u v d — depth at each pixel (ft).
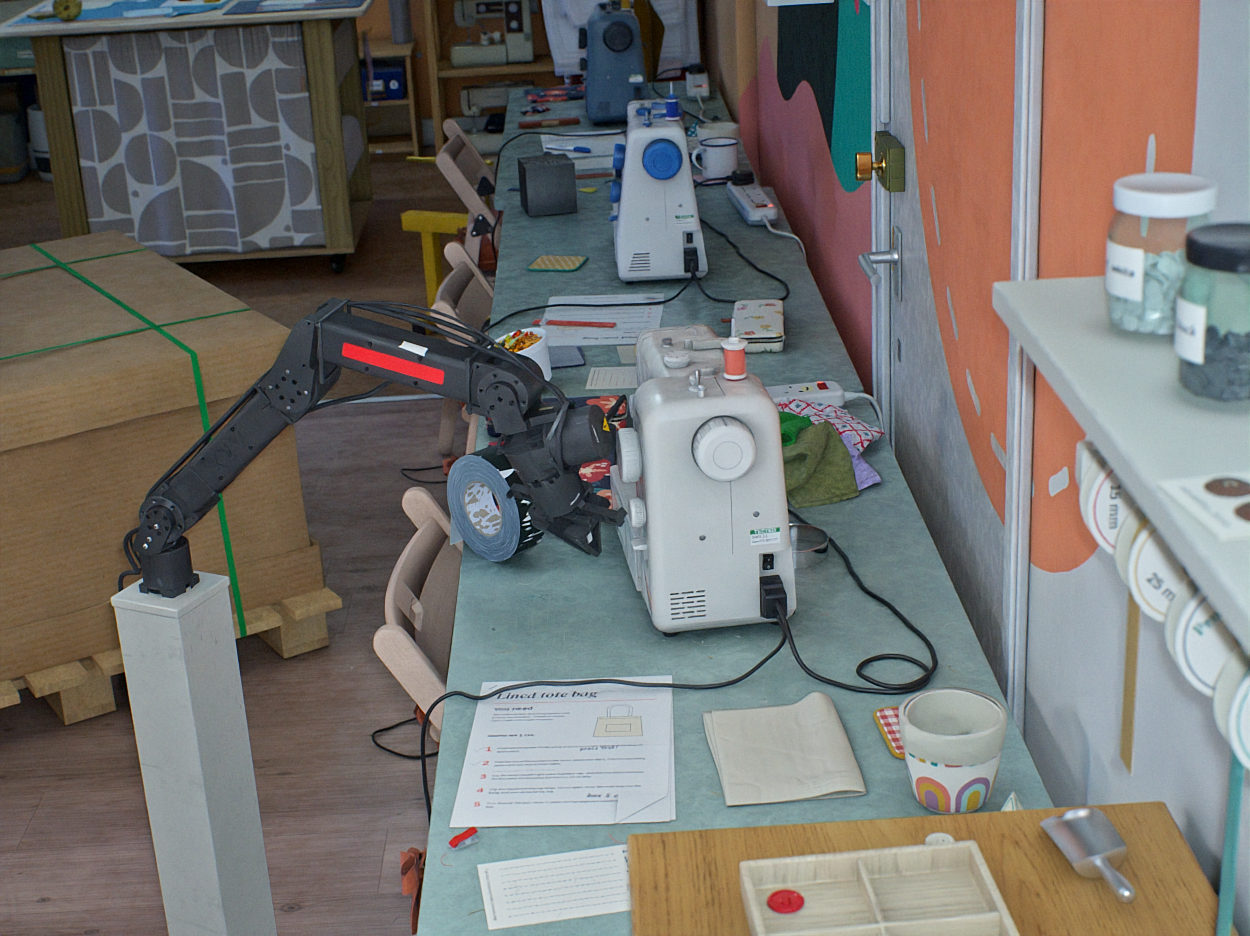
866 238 10.219
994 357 7.152
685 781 6.197
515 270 12.149
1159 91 4.854
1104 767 5.811
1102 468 4.257
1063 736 6.329
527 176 13.338
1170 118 4.776
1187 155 4.658
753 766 6.237
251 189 21.075
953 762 5.776
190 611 7.556
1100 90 5.411
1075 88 5.685
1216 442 3.372
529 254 12.501
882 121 9.175
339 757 11.310
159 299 12.658
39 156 26.923
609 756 6.363
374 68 26.854
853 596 7.429
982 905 4.552
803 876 4.671
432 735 8.707
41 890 10.130
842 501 8.328
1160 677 5.155
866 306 10.371
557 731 6.540
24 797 11.048
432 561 8.234
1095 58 5.442
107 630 11.689
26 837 10.637
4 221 24.856
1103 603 5.714
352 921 9.730
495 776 6.281
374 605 13.267
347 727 11.649
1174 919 4.485
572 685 6.764
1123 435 3.428
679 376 7.090
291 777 11.118
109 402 11.274
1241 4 4.209
